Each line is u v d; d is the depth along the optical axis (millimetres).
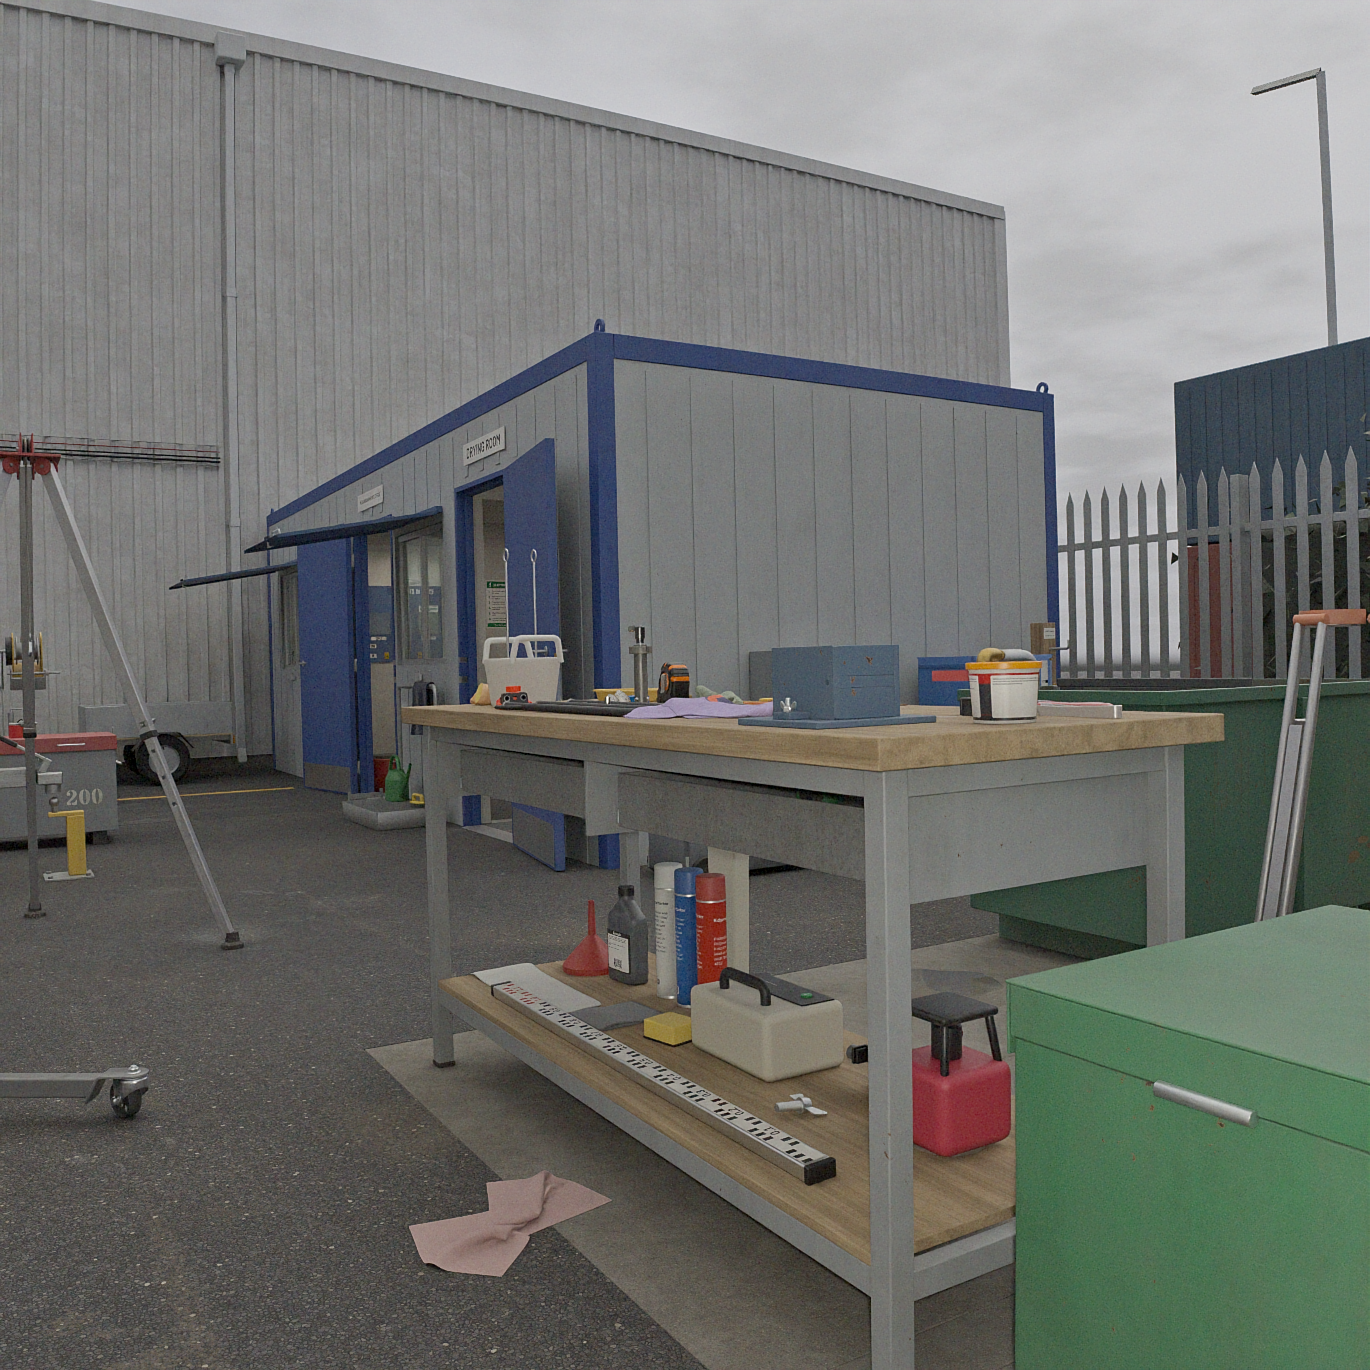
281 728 11742
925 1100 1789
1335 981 1208
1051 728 1543
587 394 5762
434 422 7646
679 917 2632
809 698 1668
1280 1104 991
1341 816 3829
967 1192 1673
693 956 2625
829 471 6393
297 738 11189
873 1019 1481
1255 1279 1014
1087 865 1687
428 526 7865
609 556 5722
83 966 3976
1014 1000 1253
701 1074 2198
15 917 4805
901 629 6650
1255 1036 1045
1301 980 1217
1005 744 1501
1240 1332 1026
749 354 6123
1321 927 1446
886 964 1458
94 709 10326
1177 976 1252
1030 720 1605
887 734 1448
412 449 8037
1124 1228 1136
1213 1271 1050
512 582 6361
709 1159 1838
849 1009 3333
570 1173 2287
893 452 6609
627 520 5777
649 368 5834
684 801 1999
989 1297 1790
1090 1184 1172
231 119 11882
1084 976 1265
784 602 6239
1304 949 1343
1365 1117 926
